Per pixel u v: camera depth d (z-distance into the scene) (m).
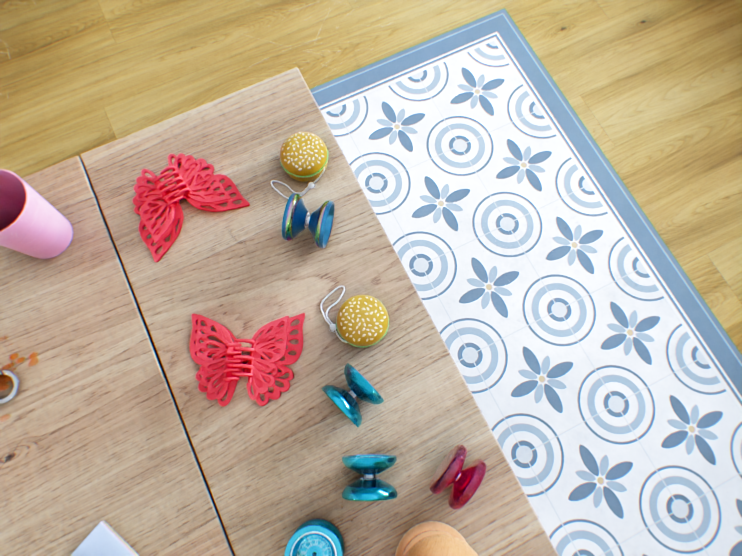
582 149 1.505
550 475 1.263
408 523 0.543
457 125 1.521
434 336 0.597
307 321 0.599
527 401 1.310
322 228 0.575
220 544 0.535
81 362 0.583
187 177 0.618
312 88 1.548
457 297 1.380
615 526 1.234
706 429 1.297
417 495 0.550
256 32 1.601
